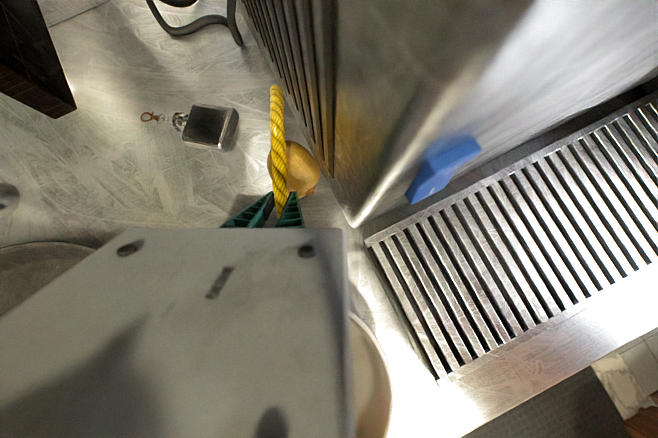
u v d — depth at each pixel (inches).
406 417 8.49
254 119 10.11
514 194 8.05
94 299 2.60
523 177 8.12
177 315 2.39
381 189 3.69
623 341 8.65
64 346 2.14
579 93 3.73
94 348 2.12
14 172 10.05
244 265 3.01
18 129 10.30
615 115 8.32
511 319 7.53
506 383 8.56
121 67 10.58
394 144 2.41
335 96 3.36
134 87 10.44
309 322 2.28
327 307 2.43
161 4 10.96
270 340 2.14
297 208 6.17
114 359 2.03
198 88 10.36
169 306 2.49
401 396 8.58
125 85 10.46
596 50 1.99
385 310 8.98
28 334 2.25
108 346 2.13
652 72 6.42
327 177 7.98
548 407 40.37
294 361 1.97
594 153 8.18
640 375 40.70
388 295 8.36
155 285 2.76
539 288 7.64
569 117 7.20
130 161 9.99
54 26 10.94
